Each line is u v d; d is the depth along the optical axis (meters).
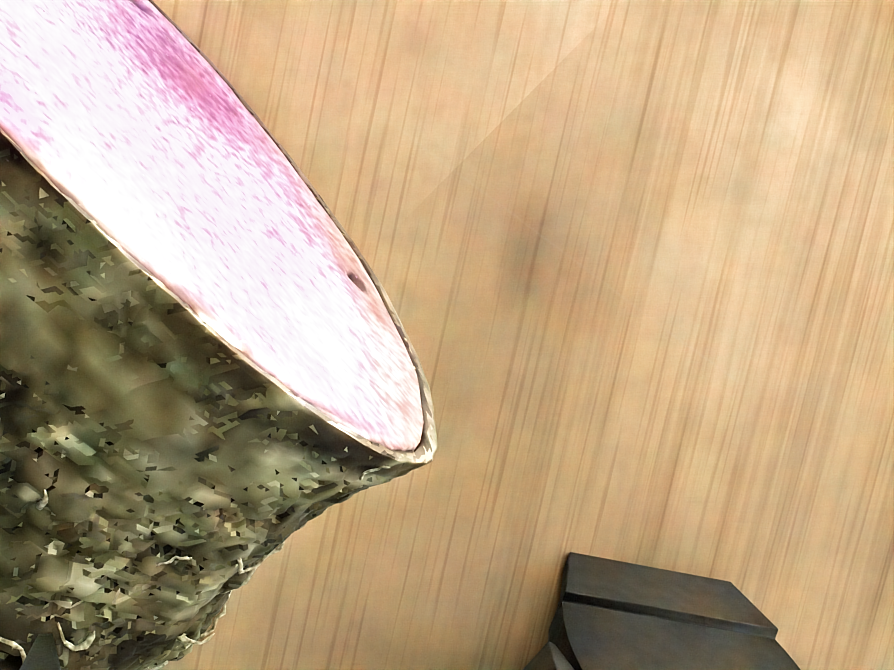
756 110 0.290
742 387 0.302
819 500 0.311
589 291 0.291
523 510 0.297
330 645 0.295
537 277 0.288
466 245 0.284
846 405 0.307
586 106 0.283
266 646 0.292
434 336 0.286
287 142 0.273
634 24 0.282
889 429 0.311
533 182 0.284
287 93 0.271
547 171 0.284
